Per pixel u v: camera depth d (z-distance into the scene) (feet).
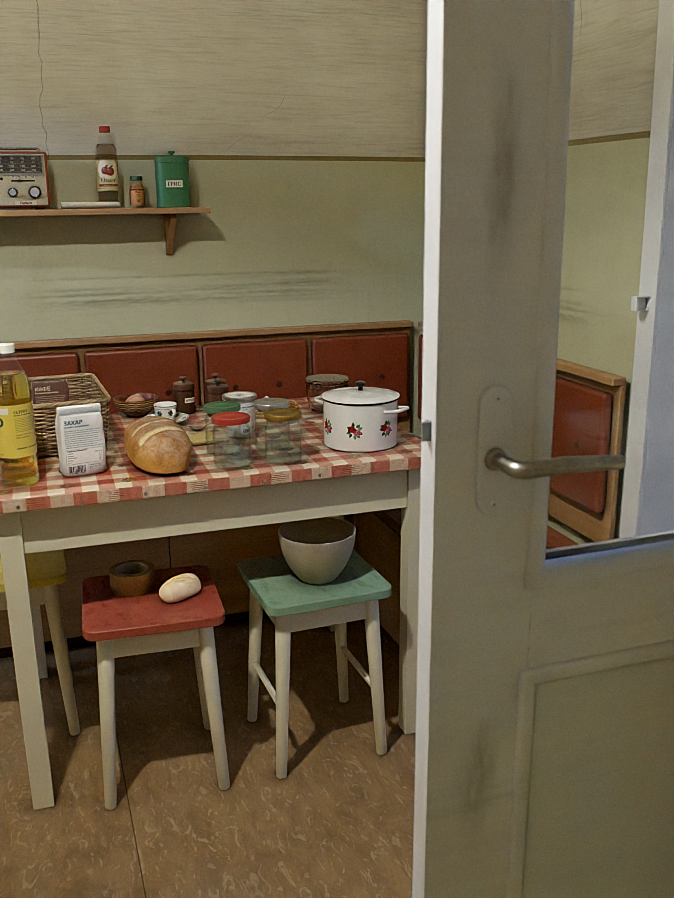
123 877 5.695
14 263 8.854
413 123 9.841
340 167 9.698
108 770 6.272
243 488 6.279
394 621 8.456
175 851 5.934
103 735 6.218
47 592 6.934
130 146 8.936
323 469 6.301
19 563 5.855
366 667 8.334
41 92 8.540
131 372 9.295
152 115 8.930
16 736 7.249
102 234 9.063
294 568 6.595
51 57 8.490
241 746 7.115
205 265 9.486
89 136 8.785
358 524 9.214
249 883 5.645
